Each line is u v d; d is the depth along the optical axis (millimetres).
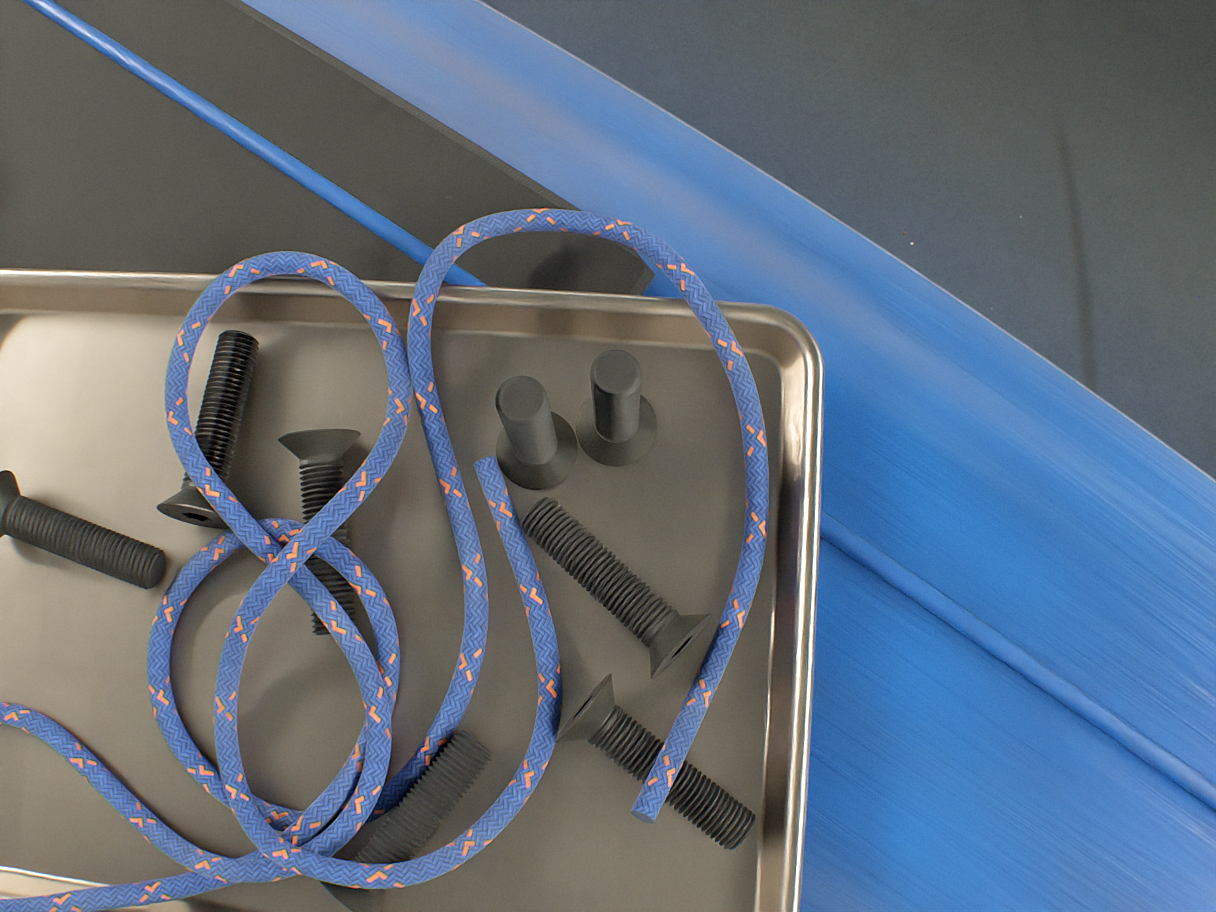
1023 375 437
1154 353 1241
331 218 444
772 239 448
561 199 446
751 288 444
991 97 1308
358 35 467
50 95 457
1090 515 426
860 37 1323
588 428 416
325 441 395
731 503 417
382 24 468
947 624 416
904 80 1311
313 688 402
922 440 431
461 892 388
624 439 409
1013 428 433
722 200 452
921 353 439
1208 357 1241
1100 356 1239
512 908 387
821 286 444
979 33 1328
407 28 468
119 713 399
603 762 397
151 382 425
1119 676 412
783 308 442
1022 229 1271
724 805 379
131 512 415
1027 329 1244
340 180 448
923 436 432
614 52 1313
